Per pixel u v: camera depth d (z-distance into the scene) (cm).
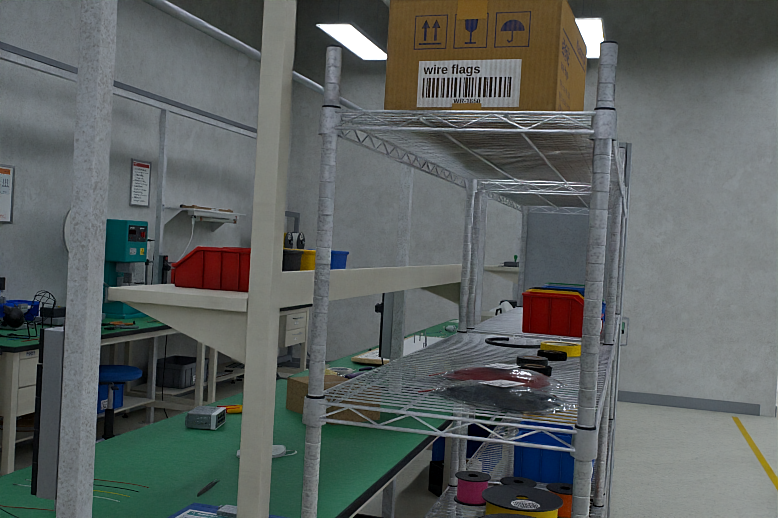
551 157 173.4
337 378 268.6
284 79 128.6
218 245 697.0
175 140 622.6
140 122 577.6
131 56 562.9
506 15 128.4
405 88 133.9
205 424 230.4
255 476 129.4
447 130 121.6
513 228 767.2
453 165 202.4
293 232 800.6
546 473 249.7
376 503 411.6
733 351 713.9
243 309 129.9
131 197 570.6
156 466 192.0
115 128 550.5
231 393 674.8
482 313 507.9
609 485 364.4
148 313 136.8
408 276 220.3
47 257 494.0
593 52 692.8
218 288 144.5
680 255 725.9
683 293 725.3
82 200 128.3
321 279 127.5
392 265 800.3
